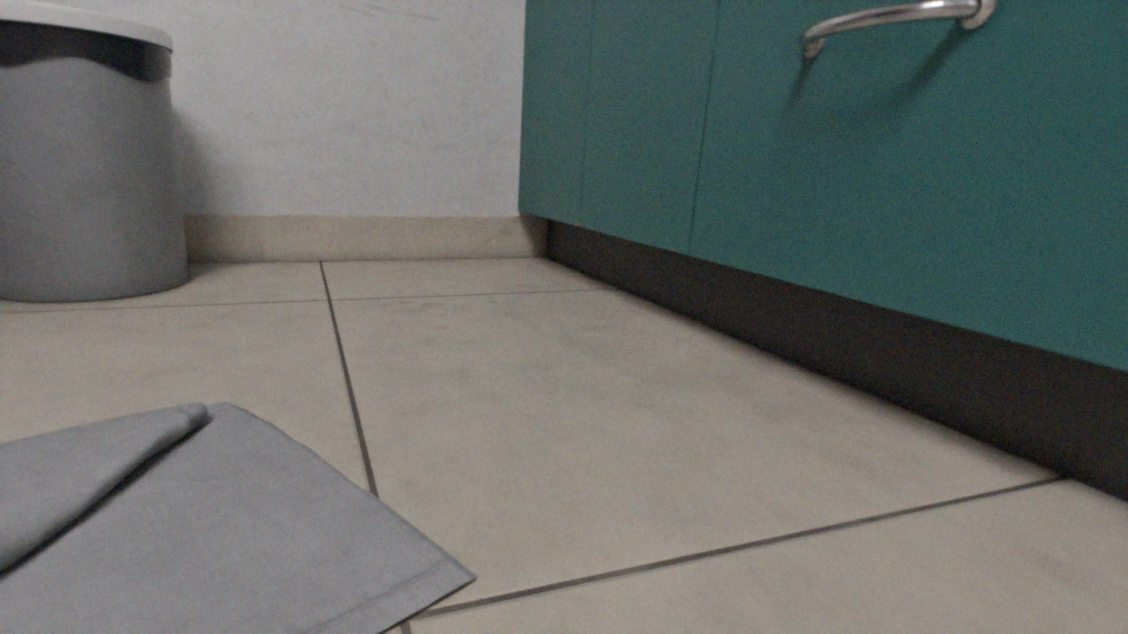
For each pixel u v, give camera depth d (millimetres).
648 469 382
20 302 718
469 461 383
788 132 510
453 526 315
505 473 370
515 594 267
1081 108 320
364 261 1083
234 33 932
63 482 311
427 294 843
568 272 1053
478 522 319
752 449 414
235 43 936
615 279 941
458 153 1099
